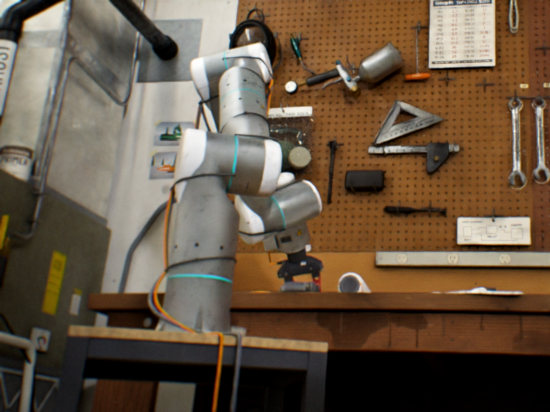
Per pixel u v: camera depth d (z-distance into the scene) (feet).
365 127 10.003
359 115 10.072
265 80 6.975
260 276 9.559
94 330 4.895
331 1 10.705
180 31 10.984
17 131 8.920
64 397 4.746
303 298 6.979
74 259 9.218
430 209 9.495
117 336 4.918
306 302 6.963
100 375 5.866
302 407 5.138
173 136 10.463
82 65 9.303
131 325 7.215
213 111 7.183
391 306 6.837
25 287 8.378
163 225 10.062
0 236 7.830
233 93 6.523
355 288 7.253
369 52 10.355
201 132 5.955
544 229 9.227
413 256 9.260
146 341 4.961
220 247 5.677
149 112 10.644
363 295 6.906
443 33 10.214
